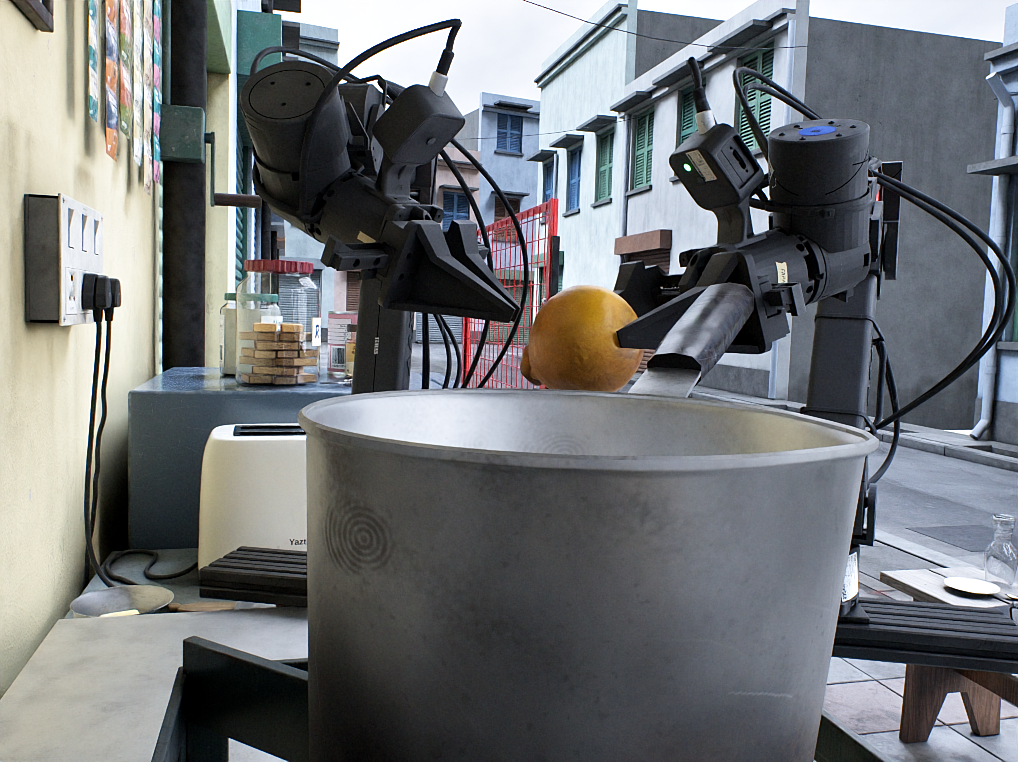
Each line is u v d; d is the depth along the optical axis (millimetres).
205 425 1266
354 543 182
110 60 1136
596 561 162
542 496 161
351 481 182
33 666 693
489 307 550
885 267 840
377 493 176
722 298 426
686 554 165
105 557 1296
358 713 185
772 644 178
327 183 577
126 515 1465
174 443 1257
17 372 859
